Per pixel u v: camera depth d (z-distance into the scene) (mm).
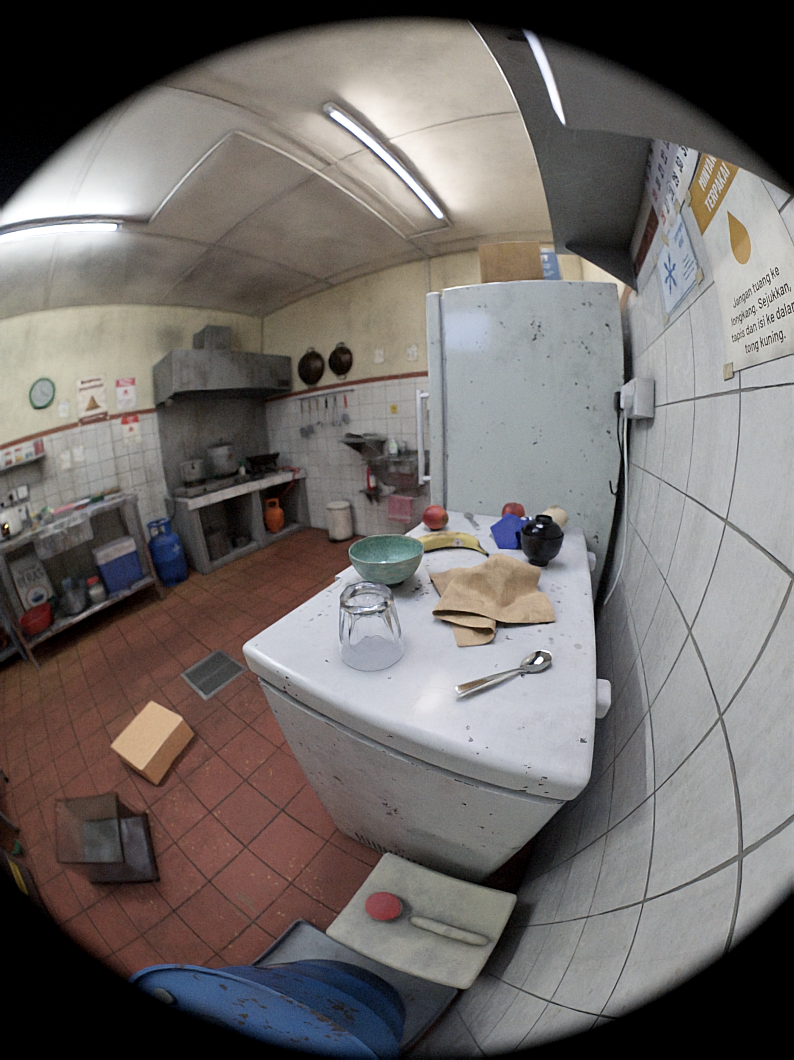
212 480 2664
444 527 881
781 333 81
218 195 788
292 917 385
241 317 2726
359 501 3184
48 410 1231
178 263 1329
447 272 1980
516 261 675
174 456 2501
